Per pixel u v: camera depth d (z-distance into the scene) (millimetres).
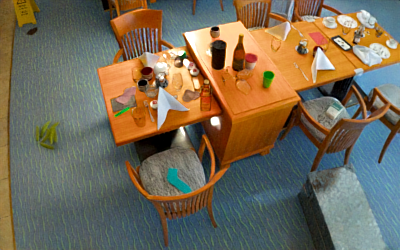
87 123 3110
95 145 2955
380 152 2900
